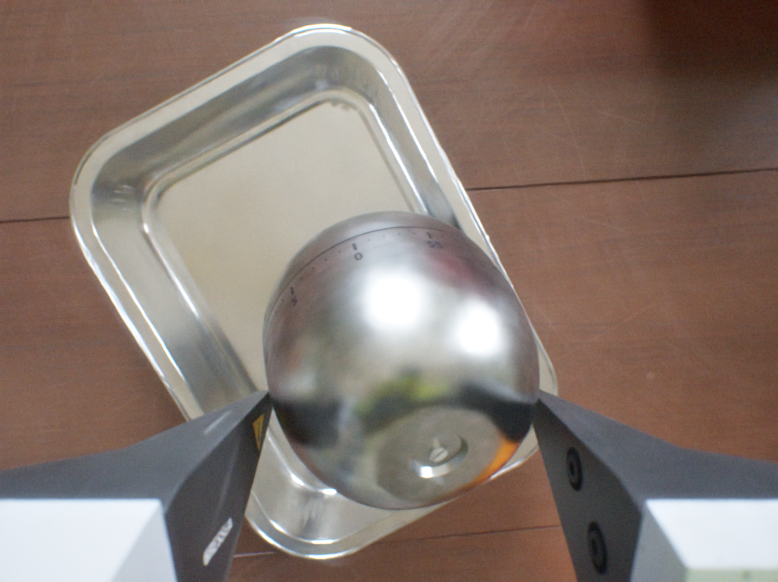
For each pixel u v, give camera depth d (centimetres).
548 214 26.0
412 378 9.5
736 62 25.5
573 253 26.3
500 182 25.7
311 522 24.7
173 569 7.6
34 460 26.4
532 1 24.8
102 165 21.2
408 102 21.4
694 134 25.8
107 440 26.4
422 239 11.5
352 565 27.7
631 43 25.2
